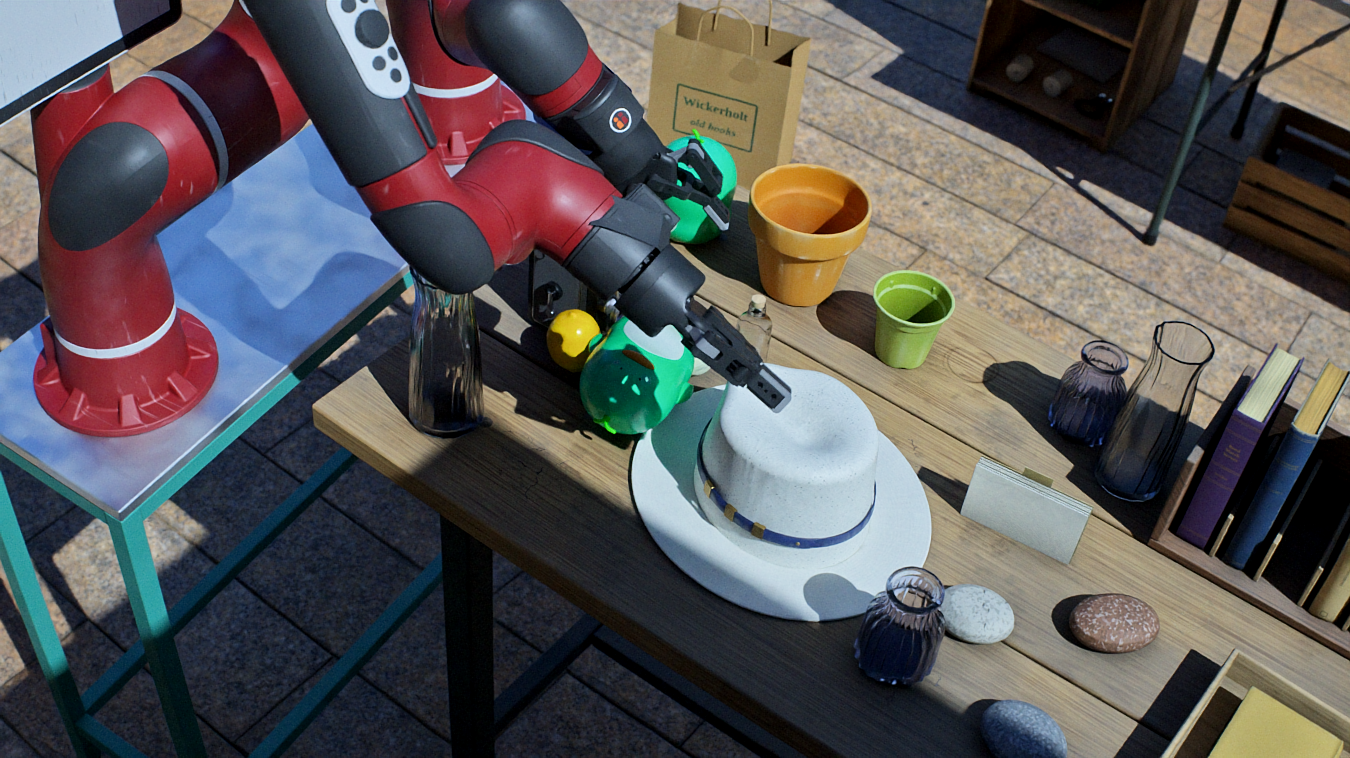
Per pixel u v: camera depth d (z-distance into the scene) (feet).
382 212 3.930
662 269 4.320
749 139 7.687
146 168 4.339
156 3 4.500
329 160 6.303
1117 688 4.689
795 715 4.518
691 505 5.091
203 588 7.140
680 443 5.295
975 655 4.742
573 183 4.282
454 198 3.951
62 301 4.746
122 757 6.399
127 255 4.607
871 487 4.891
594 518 5.017
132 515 4.884
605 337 5.311
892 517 5.133
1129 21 10.996
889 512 5.149
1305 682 4.758
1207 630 4.892
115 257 4.574
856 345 5.768
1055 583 4.990
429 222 3.922
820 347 5.740
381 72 3.757
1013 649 4.797
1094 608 4.779
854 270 6.099
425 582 7.318
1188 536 5.103
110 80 4.459
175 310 5.141
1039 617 4.877
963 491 5.263
